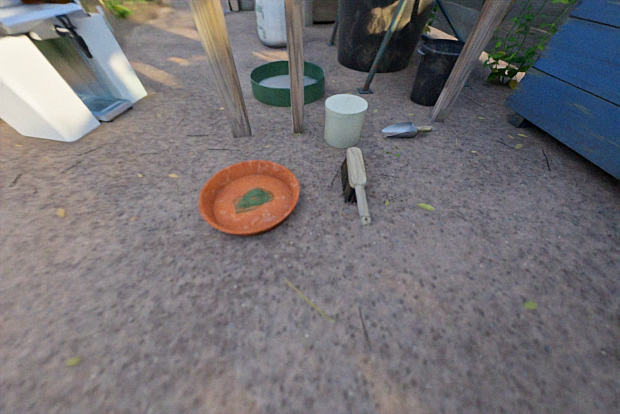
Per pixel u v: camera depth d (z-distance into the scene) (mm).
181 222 547
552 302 420
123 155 722
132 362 364
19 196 607
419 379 347
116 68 868
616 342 378
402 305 418
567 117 666
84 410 327
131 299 428
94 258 485
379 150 730
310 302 420
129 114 896
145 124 845
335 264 472
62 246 505
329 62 1272
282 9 1302
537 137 773
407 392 337
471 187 617
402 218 549
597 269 462
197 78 1132
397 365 359
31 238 519
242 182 629
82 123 790
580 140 643
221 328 395
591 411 322
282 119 863
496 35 1170
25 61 629
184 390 340
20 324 401
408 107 920
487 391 338
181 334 389
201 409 326
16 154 730
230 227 529
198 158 709
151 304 422
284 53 1380
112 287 444
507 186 619
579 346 374
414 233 521
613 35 558
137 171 670
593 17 588
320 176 651
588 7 595
